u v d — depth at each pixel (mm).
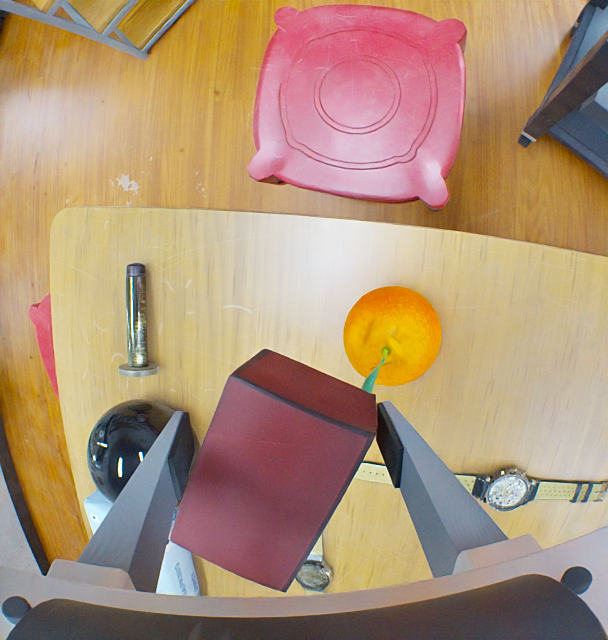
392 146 567
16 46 1268
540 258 294
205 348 385
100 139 1222
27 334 1482
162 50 1107
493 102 908
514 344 312
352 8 533
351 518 381
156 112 1152
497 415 326
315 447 138
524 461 325
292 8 555
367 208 1050
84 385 441
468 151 954
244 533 144
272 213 345
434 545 102
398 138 562
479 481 333
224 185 1139
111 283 402
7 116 1333
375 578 389
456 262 313
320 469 138
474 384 326
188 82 1107
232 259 362
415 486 122
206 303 376
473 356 323
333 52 558
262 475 141
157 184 1194
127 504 106
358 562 390
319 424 137
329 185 600
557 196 911
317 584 399
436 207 568
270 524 142
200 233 365
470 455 338
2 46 1293
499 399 323
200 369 391
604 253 900
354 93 565
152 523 106
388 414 156
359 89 561
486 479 328
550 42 822
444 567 93
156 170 1186
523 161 919
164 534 115
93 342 424
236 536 145
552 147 889
